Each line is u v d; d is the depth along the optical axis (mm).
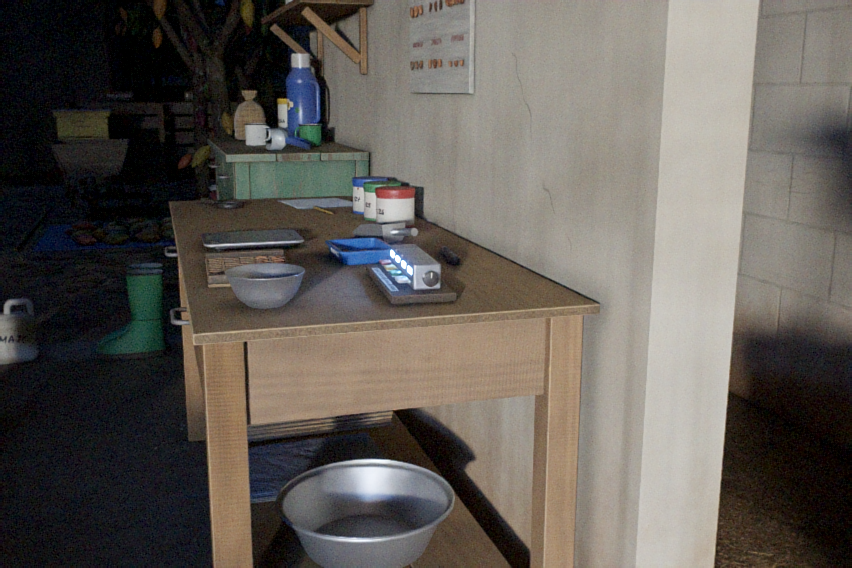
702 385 1411
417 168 2510
